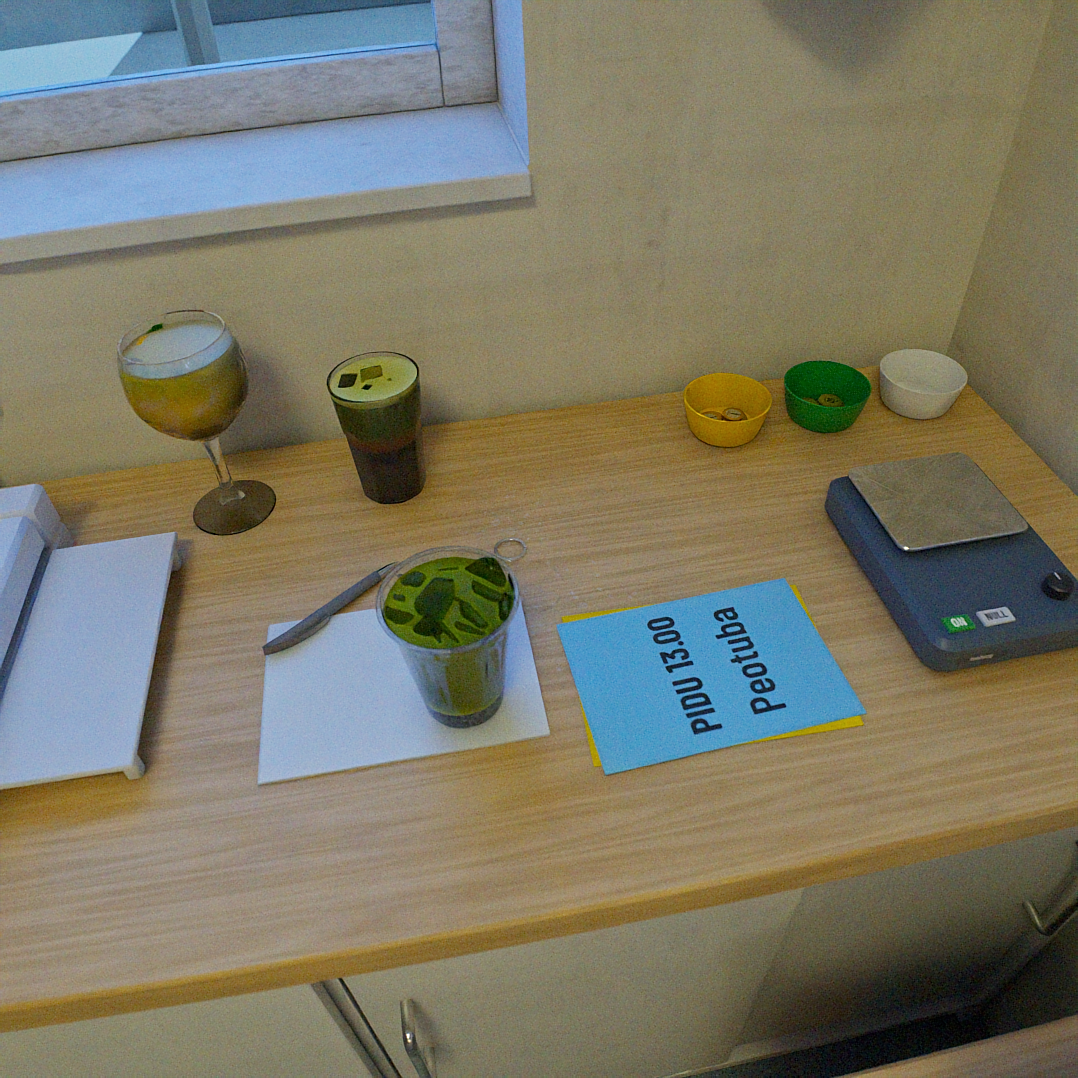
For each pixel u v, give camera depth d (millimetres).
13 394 837
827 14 726
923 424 888
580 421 918
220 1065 682
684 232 846
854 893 754
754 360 968
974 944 937
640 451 875
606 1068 957
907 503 727
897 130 809
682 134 779
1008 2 742
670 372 959
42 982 513
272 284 809
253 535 808
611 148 777
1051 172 790
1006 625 636
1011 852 759
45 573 737
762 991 907
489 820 584
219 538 807
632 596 729
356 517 820
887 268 914
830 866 558
